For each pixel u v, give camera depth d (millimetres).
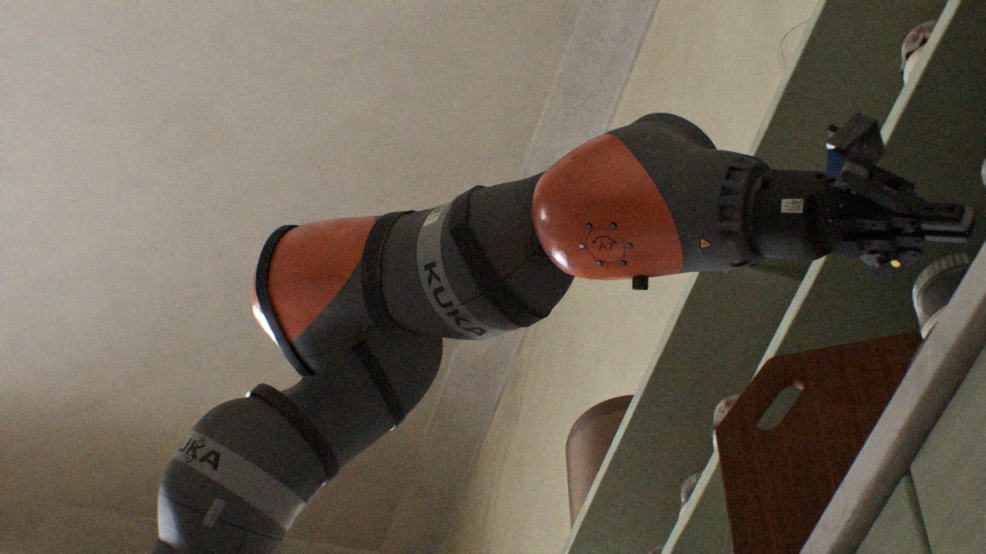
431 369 1892
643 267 1584
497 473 4353
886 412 1034
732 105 3133
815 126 2108
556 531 3727
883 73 2062
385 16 3865
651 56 3711
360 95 3998
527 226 1695
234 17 3853
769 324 2313
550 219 1594
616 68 3901
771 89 2951
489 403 4531
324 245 1786
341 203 4196
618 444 2450
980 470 934
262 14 3851
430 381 1898
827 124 2107
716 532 2131
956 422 970
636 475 2491
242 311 4406
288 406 1815
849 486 1064
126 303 4376
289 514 1812
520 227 1693
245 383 4566
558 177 1592
